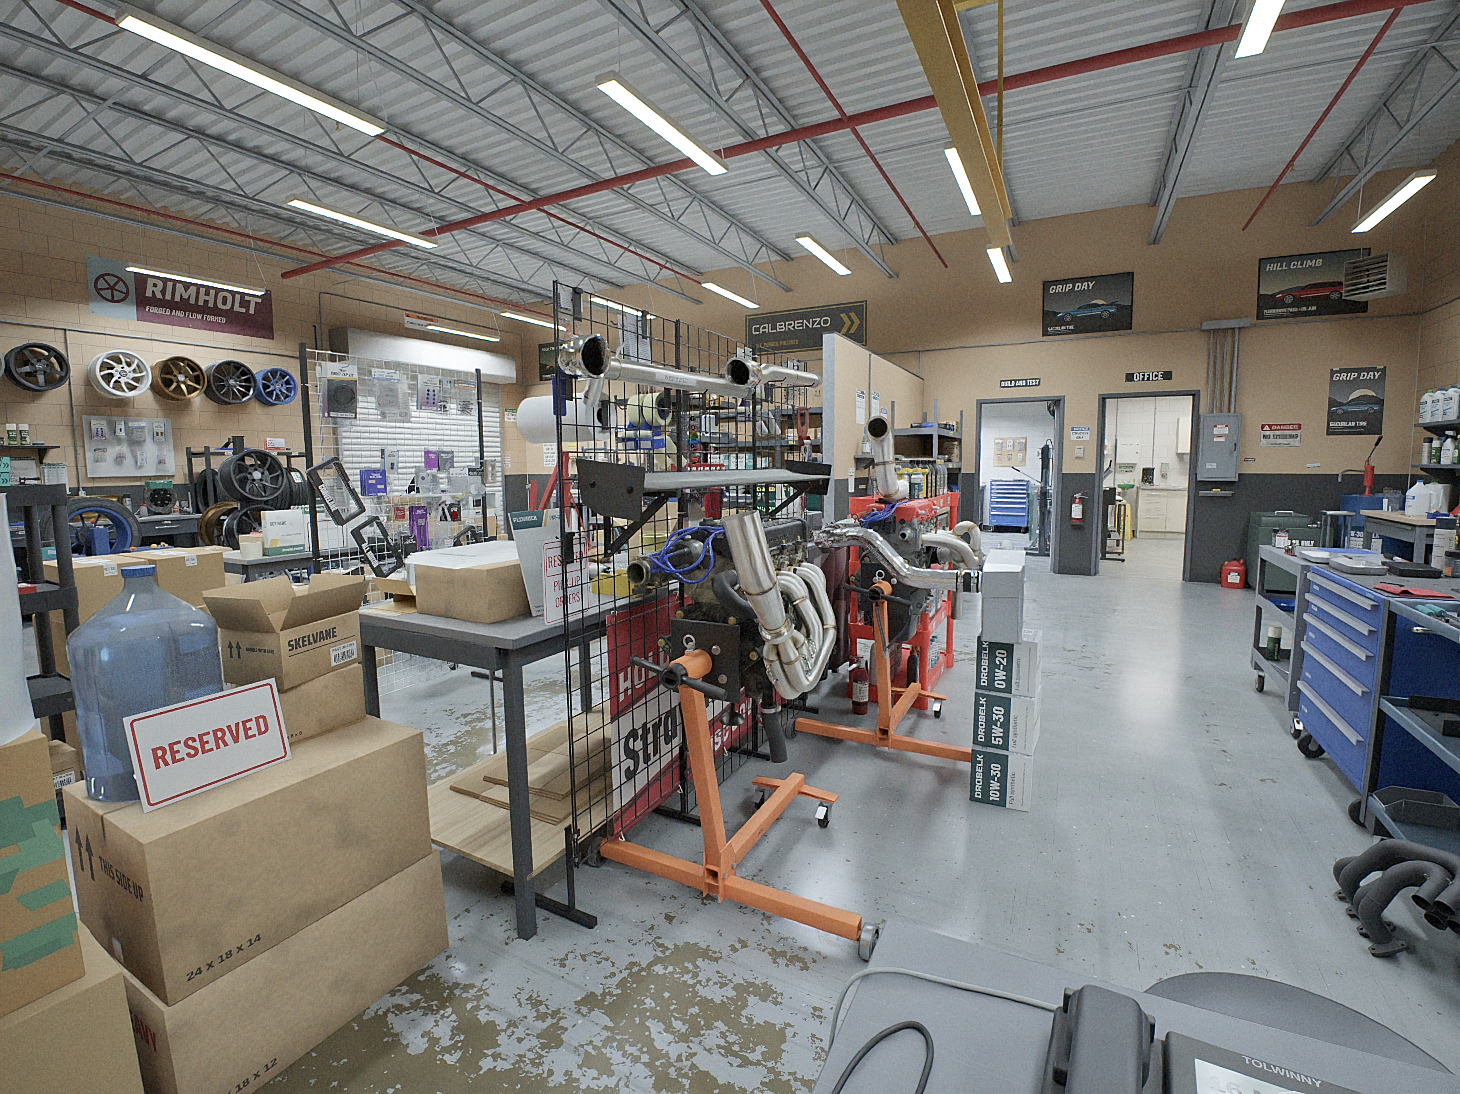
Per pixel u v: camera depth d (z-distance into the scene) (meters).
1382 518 5.447
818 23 4.151
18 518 5.881
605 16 4.045
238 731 1.459
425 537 3.603
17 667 1.035
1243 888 1.998
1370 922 1.699
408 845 1.688
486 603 1.863
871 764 2.930
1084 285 7.414
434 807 2.195
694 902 2.006
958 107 2.079
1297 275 6.489
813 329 8.980
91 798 1.345
